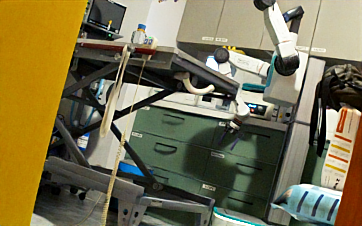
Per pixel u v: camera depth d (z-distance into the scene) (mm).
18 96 1072
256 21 4001
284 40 2812
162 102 4034
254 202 3425
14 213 1163
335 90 1875
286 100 2961
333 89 1881
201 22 4311
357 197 654
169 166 3889
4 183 1090
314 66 2986
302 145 2935
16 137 1102
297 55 2812
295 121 2945
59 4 1156
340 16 3597
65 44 1238
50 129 1264
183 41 4380
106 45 2596
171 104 3979
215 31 4208
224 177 3598
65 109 4438
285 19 3096
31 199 1239
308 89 2976
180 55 2412
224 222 2809
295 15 3045
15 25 993
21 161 1148
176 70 2857
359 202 651
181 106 3920
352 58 3481
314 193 1663
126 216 2310
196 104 3946
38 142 1214
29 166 1193
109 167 4054
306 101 2970
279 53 2824
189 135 3845
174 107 3956
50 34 1149
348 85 1875
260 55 4226
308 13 3752
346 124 1796
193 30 4342
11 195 1132
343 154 1782
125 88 4077
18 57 1035
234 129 3307
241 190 3500
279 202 1766
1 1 923
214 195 3613
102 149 4079
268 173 3413
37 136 1202
